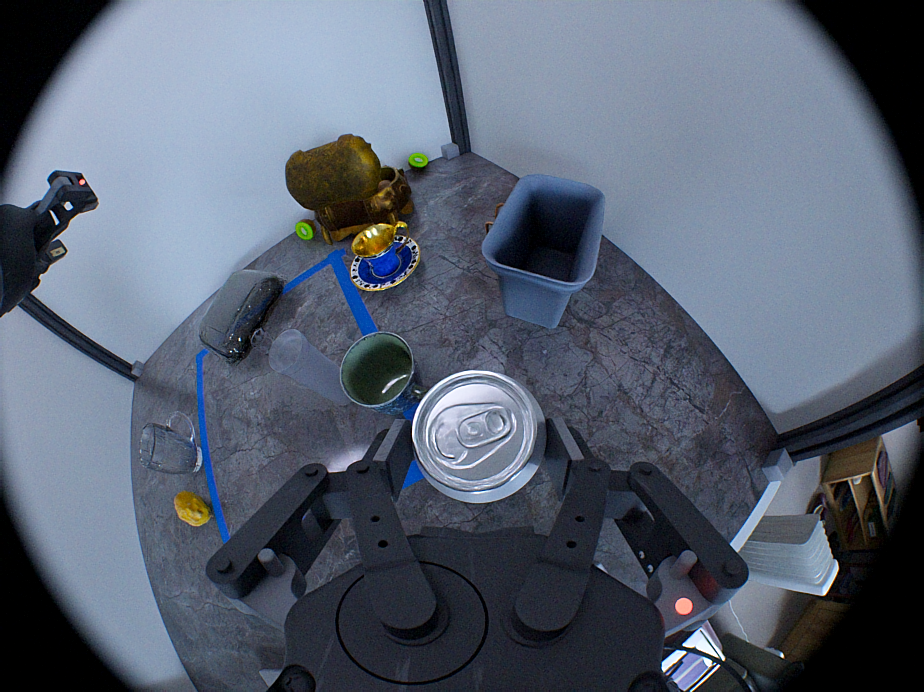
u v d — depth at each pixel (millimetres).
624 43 183
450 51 438
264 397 422
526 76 365
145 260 403
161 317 528
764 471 219
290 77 353
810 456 150
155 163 286
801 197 113
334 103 457
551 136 432
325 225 543
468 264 489
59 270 189
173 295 523
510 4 246
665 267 380
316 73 376
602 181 402
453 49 435
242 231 558
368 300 485
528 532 61
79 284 262
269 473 354
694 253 310
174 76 186
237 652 171
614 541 250
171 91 205
